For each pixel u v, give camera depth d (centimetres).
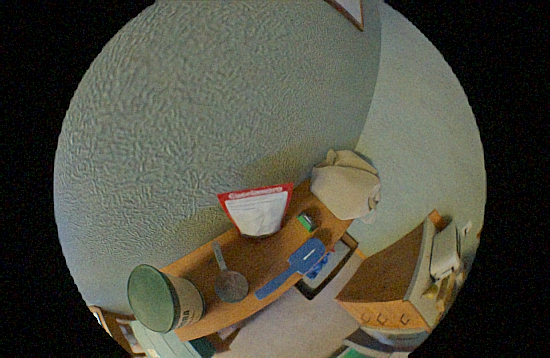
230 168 25.6
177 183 19.6
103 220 10.0
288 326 72.4
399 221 64.4
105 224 10.5
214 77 13.1
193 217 26.6
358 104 43.3
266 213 27.5
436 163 30.1
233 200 24.3
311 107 28.5
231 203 24.8
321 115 32.9
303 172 46.9
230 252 34.0
